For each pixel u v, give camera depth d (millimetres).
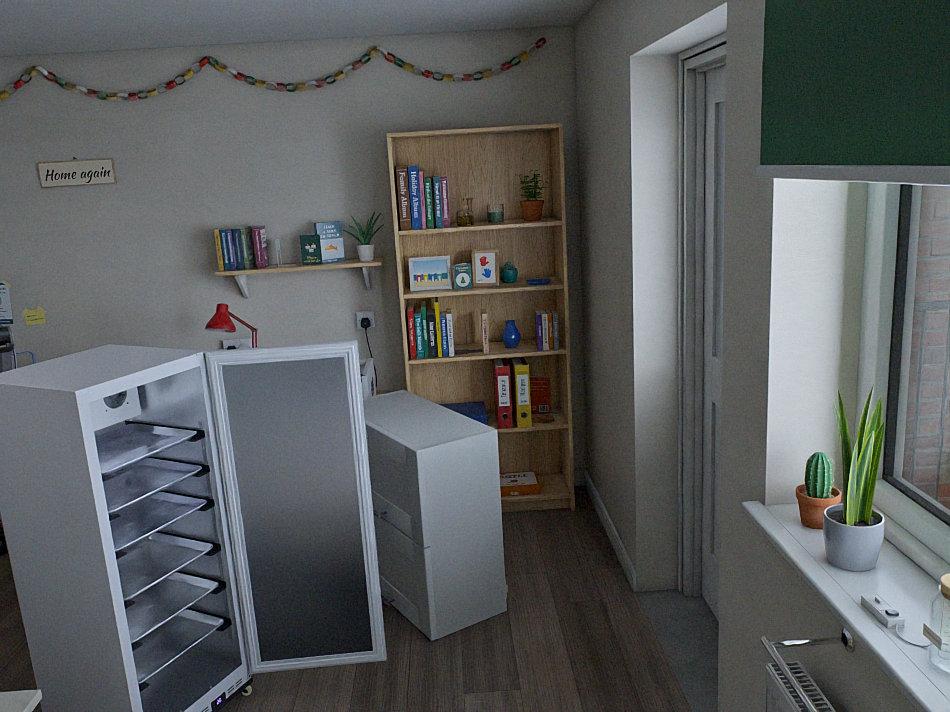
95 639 2354
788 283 1742
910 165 1164
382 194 4029
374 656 2792
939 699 1185
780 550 1670
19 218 3982
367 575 2725
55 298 4078
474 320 4170
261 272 3894
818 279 1743
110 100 3845
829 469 1702
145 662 2537
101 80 3852
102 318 4111
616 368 3435
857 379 1799
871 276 1699
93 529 2235
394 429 3140
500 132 3899
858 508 1547
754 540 1941
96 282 4069
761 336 1813
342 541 2693
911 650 1302
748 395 1917
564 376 4046
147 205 3993
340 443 2616
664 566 3302
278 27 3471
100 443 2566
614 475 3637
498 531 3151
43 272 4046
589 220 3835
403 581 3203
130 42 3624
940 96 1085
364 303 4151
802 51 1479
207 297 4110
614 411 3540
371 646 2790
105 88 3861
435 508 2972
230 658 2781
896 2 1175
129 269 4061
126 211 3996
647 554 3287
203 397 2543
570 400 3985
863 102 1281
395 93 3922
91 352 2613
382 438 3118
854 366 1791
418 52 3884
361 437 2610
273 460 2610
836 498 1698
